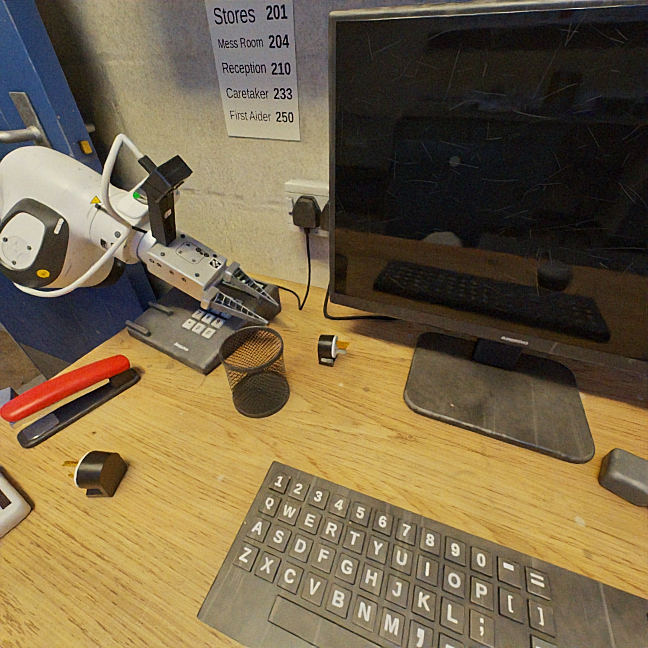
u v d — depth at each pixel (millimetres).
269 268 728
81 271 446
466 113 288
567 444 386
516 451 392
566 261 326
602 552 309
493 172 306
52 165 395
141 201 412
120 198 415
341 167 358
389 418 429
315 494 331
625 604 264
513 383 462
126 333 571
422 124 306
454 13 255
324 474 369
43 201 395
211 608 267
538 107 268
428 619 258
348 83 310
